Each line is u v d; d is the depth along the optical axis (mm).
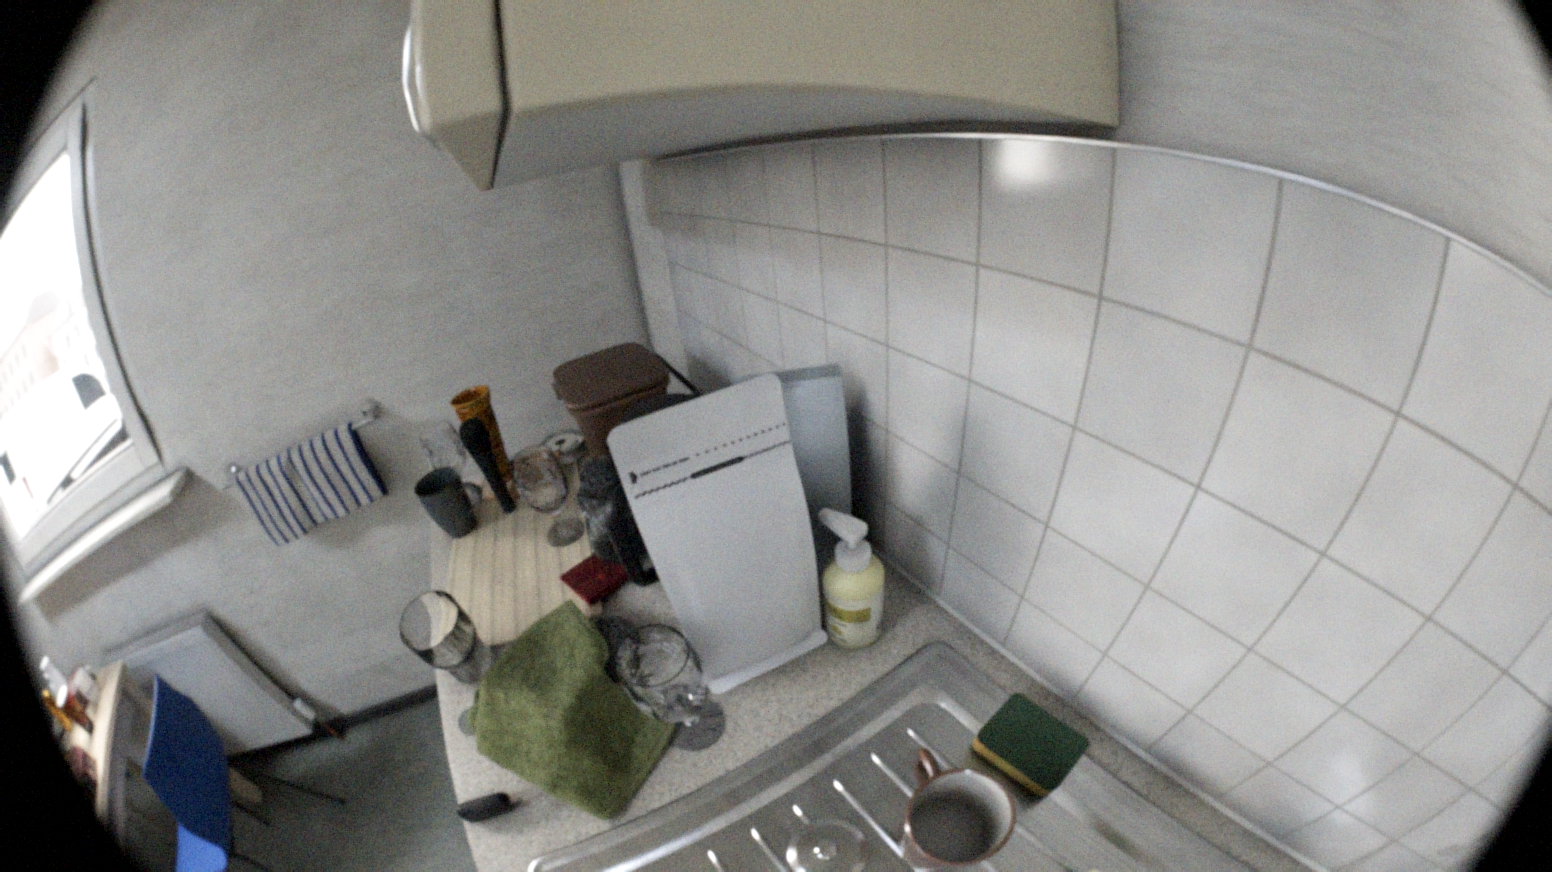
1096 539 330
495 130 103
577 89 87
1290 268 164
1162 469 268
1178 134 195
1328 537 171
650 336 1248
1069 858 256
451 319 936
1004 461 391
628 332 1215
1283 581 200
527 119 94
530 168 319
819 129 423
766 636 456
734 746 400
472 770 343
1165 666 292
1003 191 302
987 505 425
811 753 388
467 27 67
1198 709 266
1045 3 153
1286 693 195
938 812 320
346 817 679
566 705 383
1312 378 169
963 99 157
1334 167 127
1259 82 142
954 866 222
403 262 822
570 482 791
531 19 73
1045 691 414
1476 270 66
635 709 431
